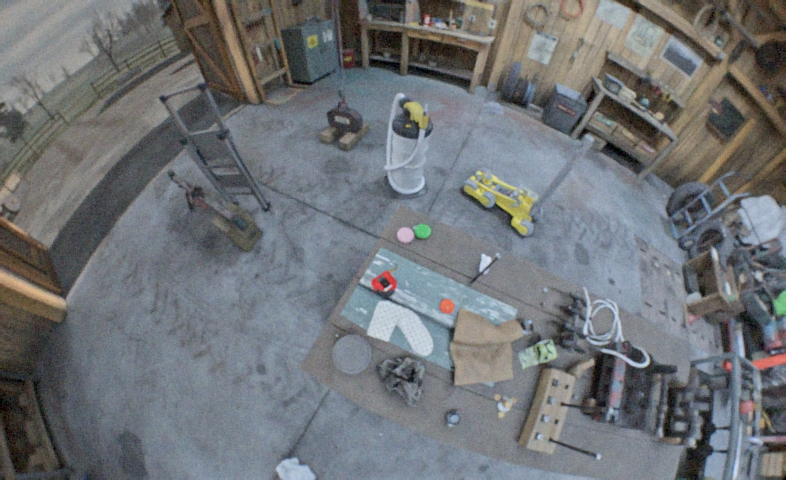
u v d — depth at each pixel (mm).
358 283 633
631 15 1188
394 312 581
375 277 642
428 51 3105
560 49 2112
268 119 2480
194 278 1400
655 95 1689
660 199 2110
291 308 1348
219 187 1501
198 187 1335
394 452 939
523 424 431
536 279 647
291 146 2167
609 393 382
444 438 426
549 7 1739
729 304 807
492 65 2836
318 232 1641
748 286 694
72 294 1137
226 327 1246
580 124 2338
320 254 1551
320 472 852
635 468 284
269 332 1259
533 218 1746
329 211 1741
